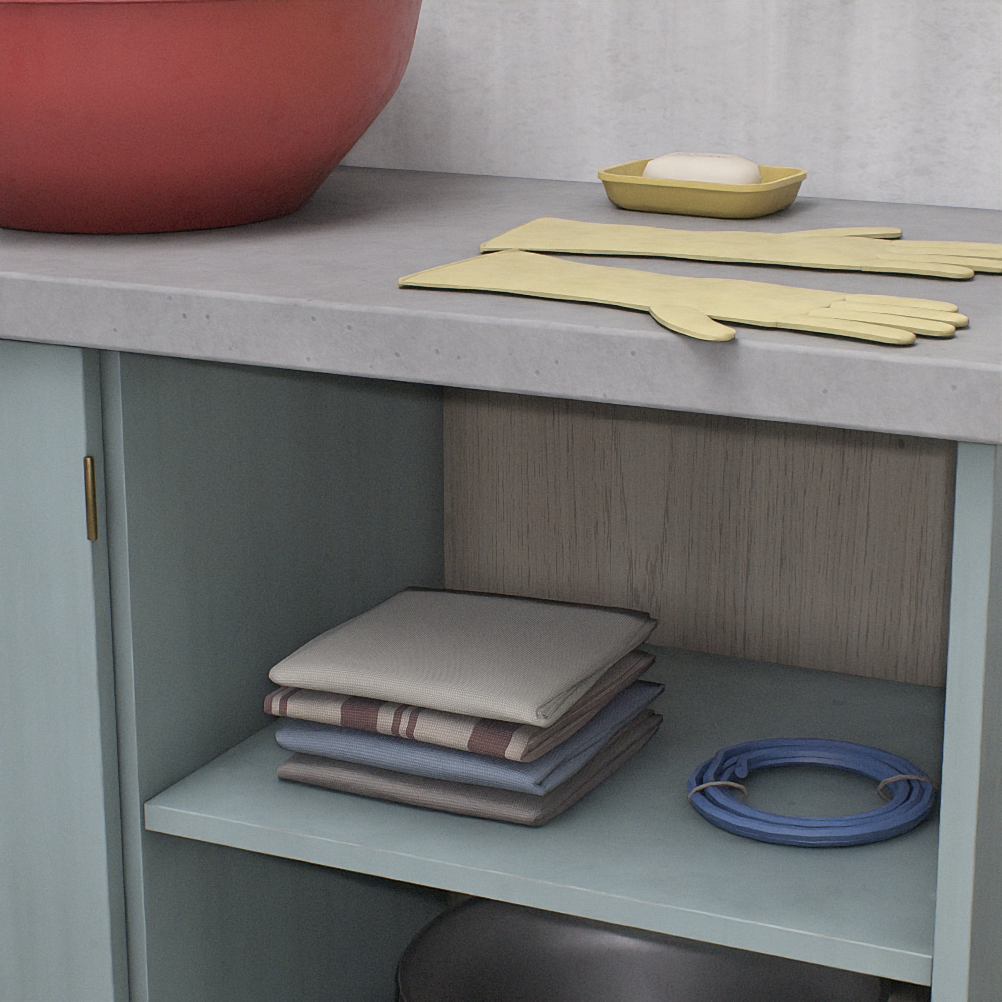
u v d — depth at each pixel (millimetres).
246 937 1682
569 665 1545
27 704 1534
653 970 1791
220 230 1576
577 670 1539
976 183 1655
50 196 1535
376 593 1794
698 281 1368
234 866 1656
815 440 1735
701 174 1621
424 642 1572
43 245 1527
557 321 1303
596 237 1506
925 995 1802
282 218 1619
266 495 1638
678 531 1797
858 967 1357
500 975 1763
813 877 1435
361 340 1351
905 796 1516
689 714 1688
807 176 1704
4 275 1445
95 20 1445
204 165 1523
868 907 1396
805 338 1260
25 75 1463
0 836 1570
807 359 1243
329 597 1731
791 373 1248
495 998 1749
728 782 1528
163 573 1537
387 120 1833
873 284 1396
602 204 1669
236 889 1662
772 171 1665
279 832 1505
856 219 1607
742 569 1783
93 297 1421
